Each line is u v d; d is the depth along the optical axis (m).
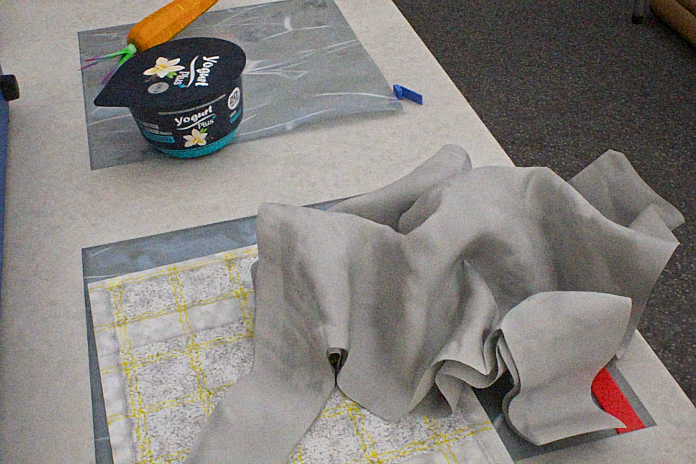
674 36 2.477
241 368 0.562
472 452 0.504
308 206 0.695
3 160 0.723
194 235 0.674
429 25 2.596
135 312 0.605
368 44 0.897
